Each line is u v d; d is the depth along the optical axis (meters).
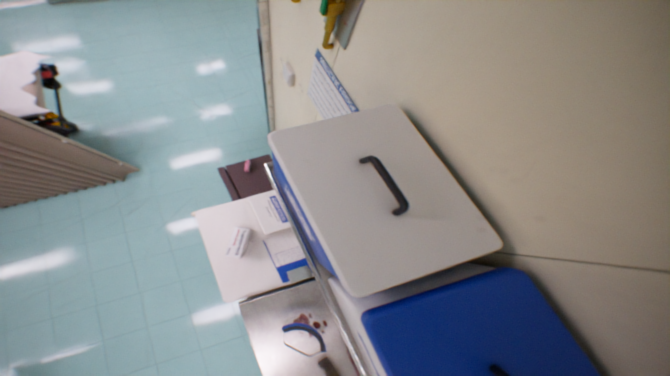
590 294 0.253
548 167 0.240
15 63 1.250
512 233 0.308
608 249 0.223
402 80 0.375
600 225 0.221
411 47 0.333
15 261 1.647
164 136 2.029
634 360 0.241
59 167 1.393
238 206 0.997
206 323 1.559
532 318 0.274
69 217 1.764
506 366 0.257
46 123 1.260
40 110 1.166
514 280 0.288
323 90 0.664
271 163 0.557
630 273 0.215
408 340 0.262
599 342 0.265
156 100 2.153
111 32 2.422
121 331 1.526
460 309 0.275
